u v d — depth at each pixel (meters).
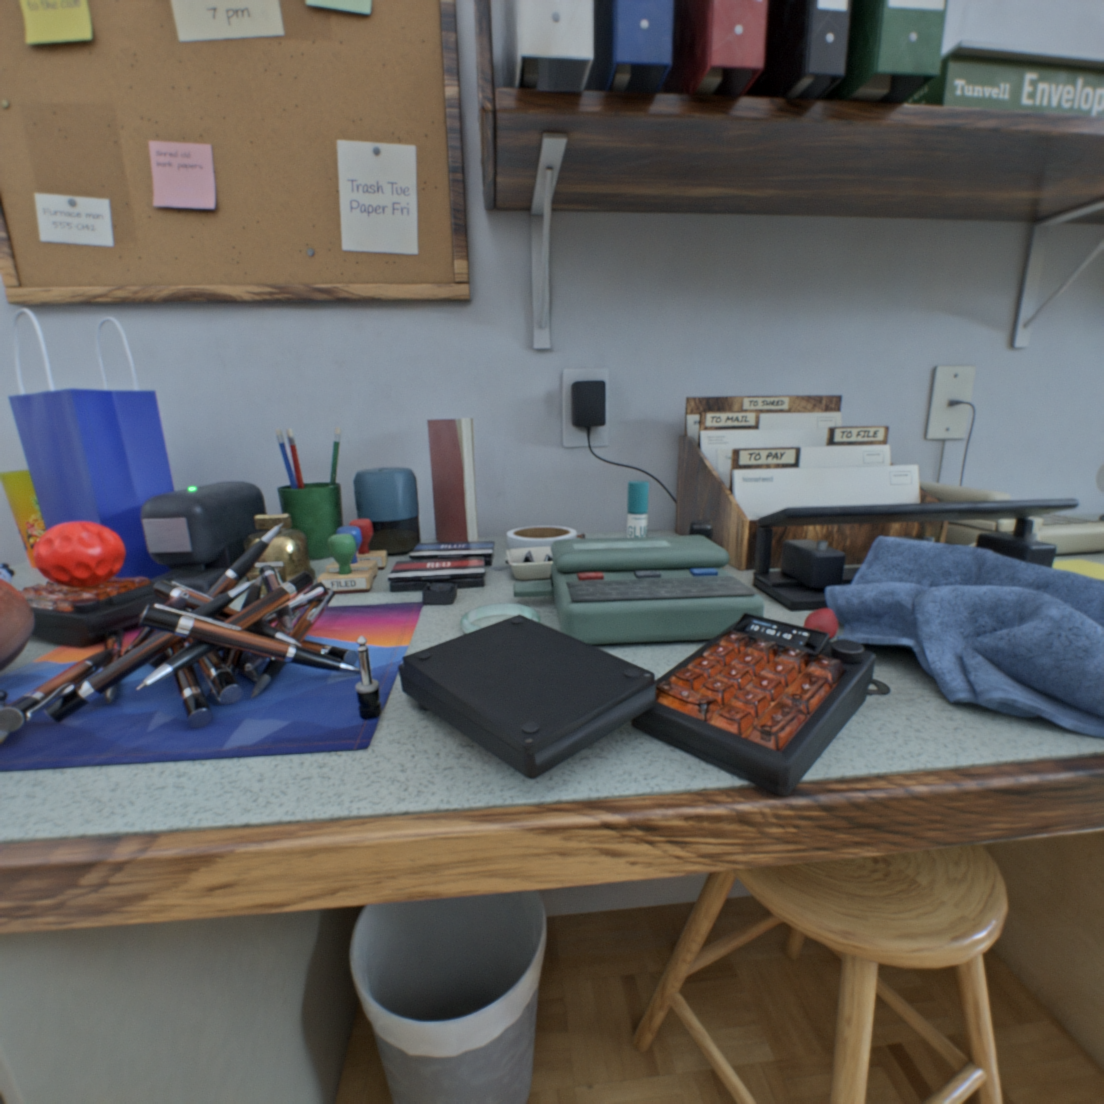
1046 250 0.814
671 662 0.391
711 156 0.586
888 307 0.814
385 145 0.689
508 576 0.615
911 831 0.257
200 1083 0.436
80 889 0.223
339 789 0.261
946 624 0.356
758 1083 0.759
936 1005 0.853
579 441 0.817
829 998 0.870
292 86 0.664
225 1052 0.476
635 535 0.643
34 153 0.656
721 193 0.685
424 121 0.687
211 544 0.566
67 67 0.637
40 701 0.287
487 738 0.262
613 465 0.836
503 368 0.785
